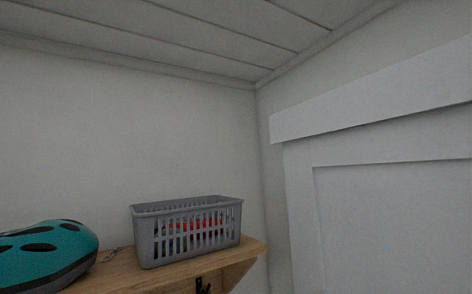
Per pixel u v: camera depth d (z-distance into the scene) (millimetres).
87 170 573
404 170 401
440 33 394
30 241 364
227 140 809
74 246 398
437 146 352
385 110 399
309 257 583
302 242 605
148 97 678
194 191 718
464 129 325
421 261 378
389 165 423
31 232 392
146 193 641
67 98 569
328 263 543
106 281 395
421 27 419
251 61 703
